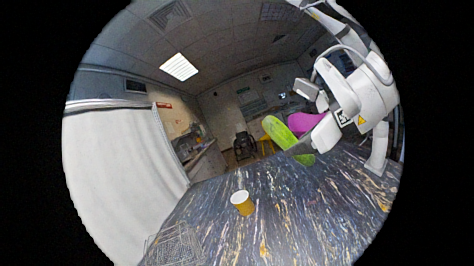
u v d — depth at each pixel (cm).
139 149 52.8
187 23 77.9
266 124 21.6
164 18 44.7
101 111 23.7
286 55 311.6
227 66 300.7
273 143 322.9
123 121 42.8
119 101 37.0
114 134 34.5
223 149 491.9
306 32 135.6
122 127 41.5
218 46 178.0
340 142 43.5
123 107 43.2
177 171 86.2
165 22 53.7
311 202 27.0
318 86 10.8
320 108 11.4
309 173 41.6
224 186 68.4
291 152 18.4
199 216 45.5
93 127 17.4
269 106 435.6
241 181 66.1
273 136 21.2
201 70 260.2
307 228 18.6
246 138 317.1
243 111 430.2
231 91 431.3
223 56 230.7
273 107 394.2
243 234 28.0
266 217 32.1
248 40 182.2
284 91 413.7
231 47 198.1
